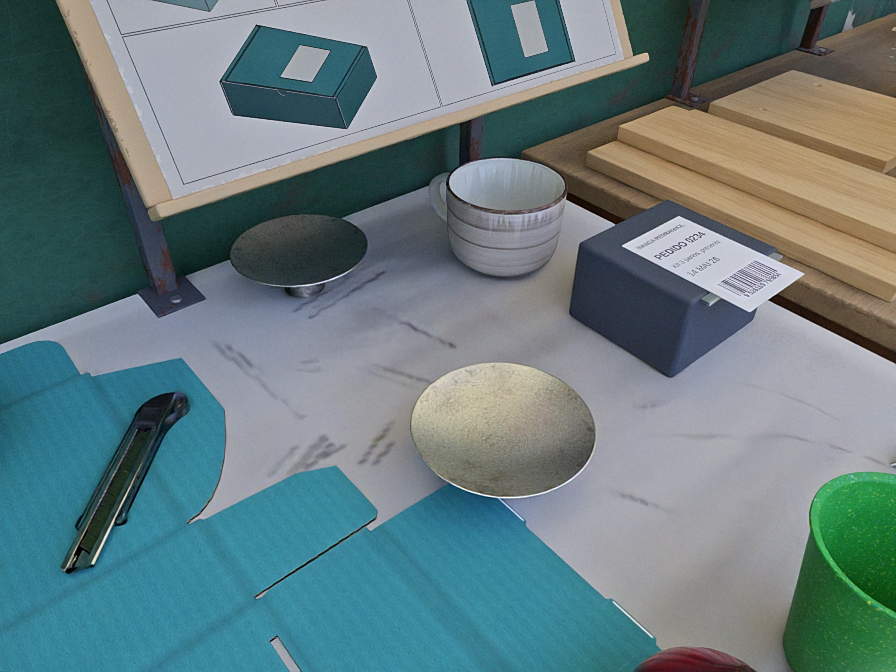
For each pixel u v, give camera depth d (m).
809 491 0.468
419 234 0.722
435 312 0.619
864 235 0.684
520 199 0.701
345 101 0.480
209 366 0.560
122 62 0.402
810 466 0.485
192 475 0.470
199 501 0.453
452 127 0.831
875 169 0.840
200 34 0.425
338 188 0.766
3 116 0.529
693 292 0.516
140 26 0.406
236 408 0.524
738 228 0.724
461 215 0.620
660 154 0.827
